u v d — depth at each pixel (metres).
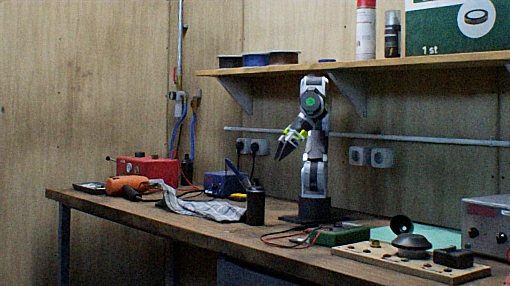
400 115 2.119
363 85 2.221
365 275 1.363
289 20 2.562
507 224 1.480
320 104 1.885
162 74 3.245
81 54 2.970
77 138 2.954
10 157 2.760
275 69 2.293
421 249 1.438
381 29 2.192
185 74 3.149
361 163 2.184
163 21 3.252
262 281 1.647
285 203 2.400
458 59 1.708
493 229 1.510
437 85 2.009
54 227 2.881
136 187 2.532
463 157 1.930
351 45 2.298
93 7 3.010
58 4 2.902
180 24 3.125
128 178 2.528
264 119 2.667
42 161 2.849
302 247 1.613
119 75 3.093
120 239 3.089
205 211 2.099
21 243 2.786
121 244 3.092
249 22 2.764
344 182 2.306
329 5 2.390
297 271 1.495
